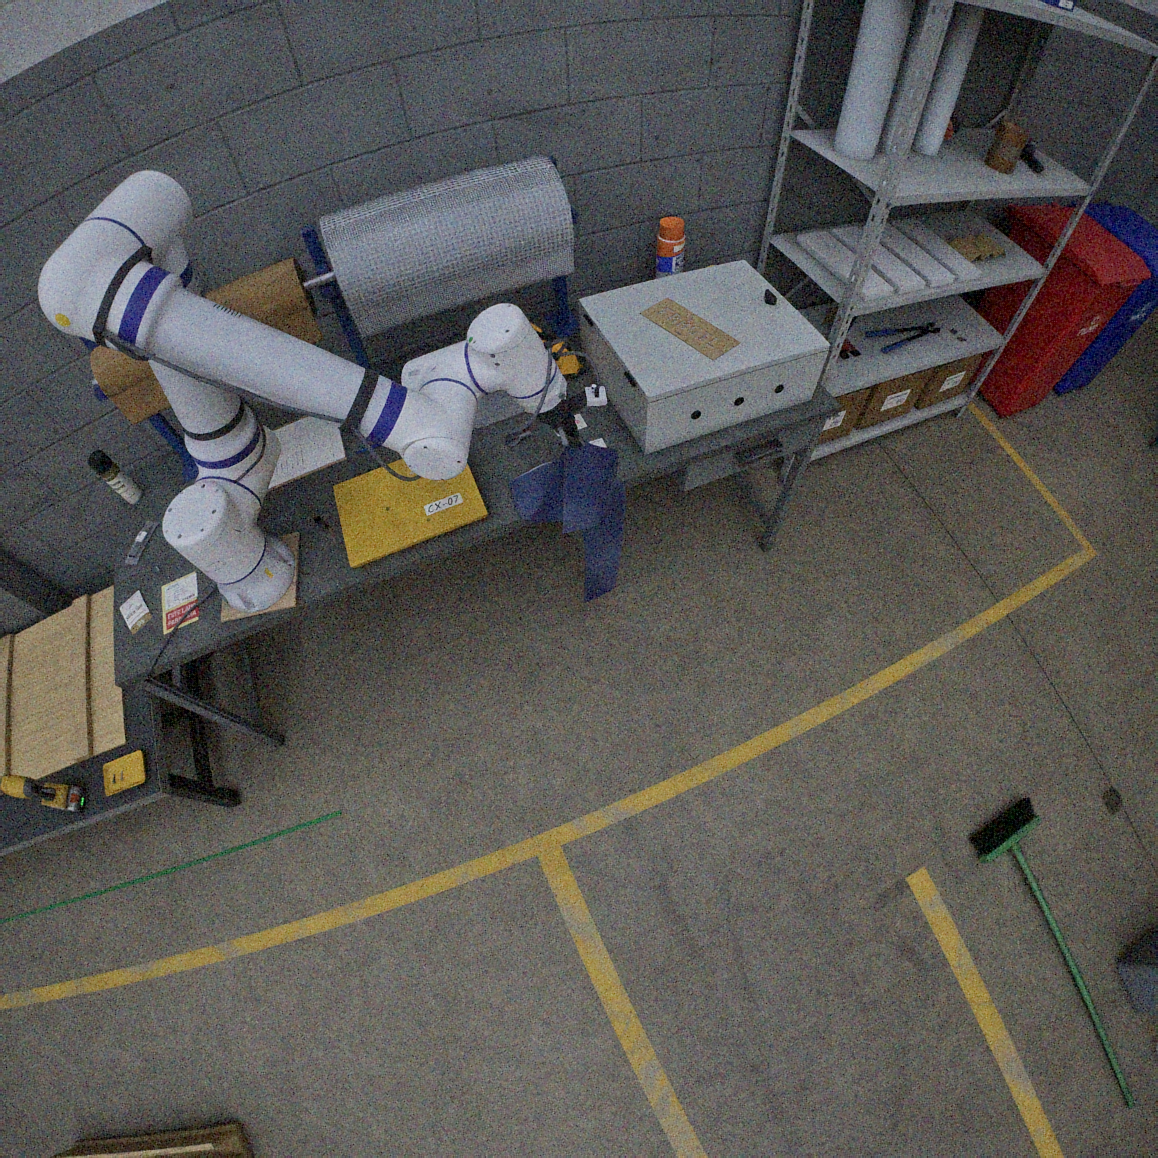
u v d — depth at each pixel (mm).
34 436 1221
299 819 1753
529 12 957
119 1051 1319
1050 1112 1183
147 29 664
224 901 1611
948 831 1679
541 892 1655
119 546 1333
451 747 1872
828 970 1506
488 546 2225
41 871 1599
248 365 686
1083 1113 1156
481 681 1978
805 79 1299
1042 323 2023
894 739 1837
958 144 1448
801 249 1707
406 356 1605
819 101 1376
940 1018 1398
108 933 1519
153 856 1667
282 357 704
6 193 745
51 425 1230
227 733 1889
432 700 1948
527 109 1165
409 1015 1470
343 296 1401
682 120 1323
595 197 1453
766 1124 1290
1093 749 1761
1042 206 1971
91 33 611
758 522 2248
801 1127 1276
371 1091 1347
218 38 749
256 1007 1451
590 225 1528
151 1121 1211
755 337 1317
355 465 1419
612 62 1124
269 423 1508
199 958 1512
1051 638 1977
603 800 1786
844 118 1251
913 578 2118
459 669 1999
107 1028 1353
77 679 1431
